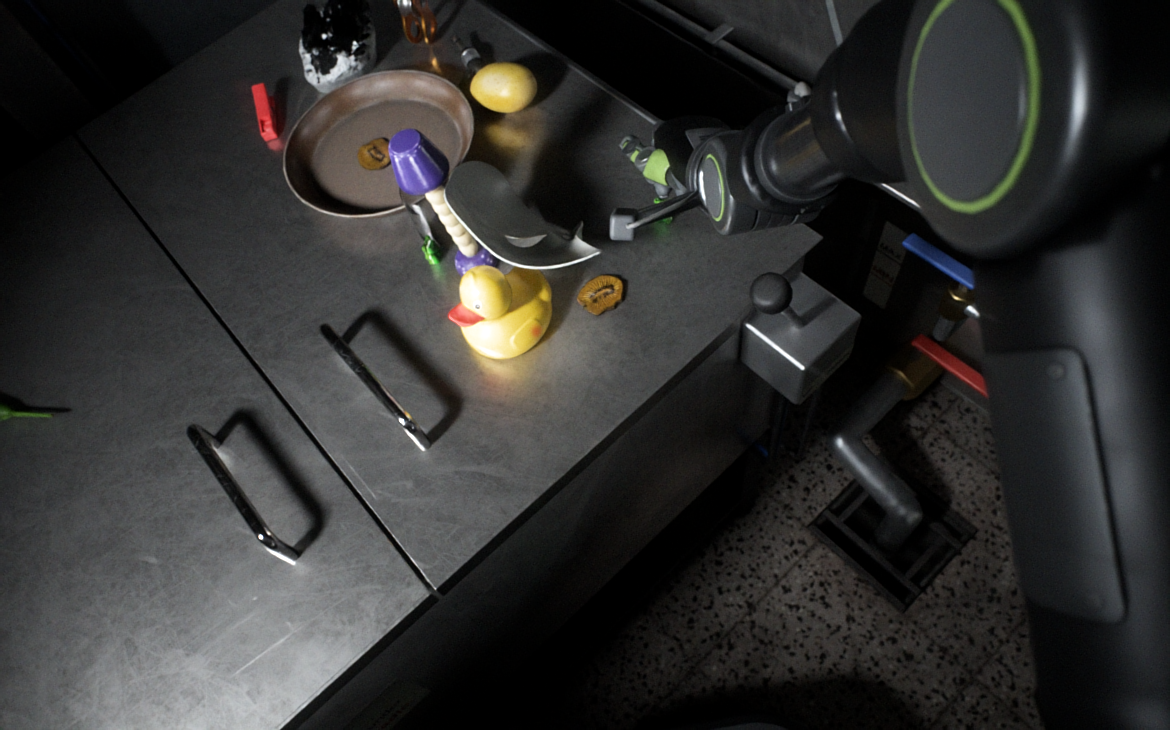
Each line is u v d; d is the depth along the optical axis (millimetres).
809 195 443
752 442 1053
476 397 695
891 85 265
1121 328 188
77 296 819
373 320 751
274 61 957
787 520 1368
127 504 693
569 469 651
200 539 667
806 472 1404
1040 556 213
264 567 647
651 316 709
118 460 716
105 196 885
